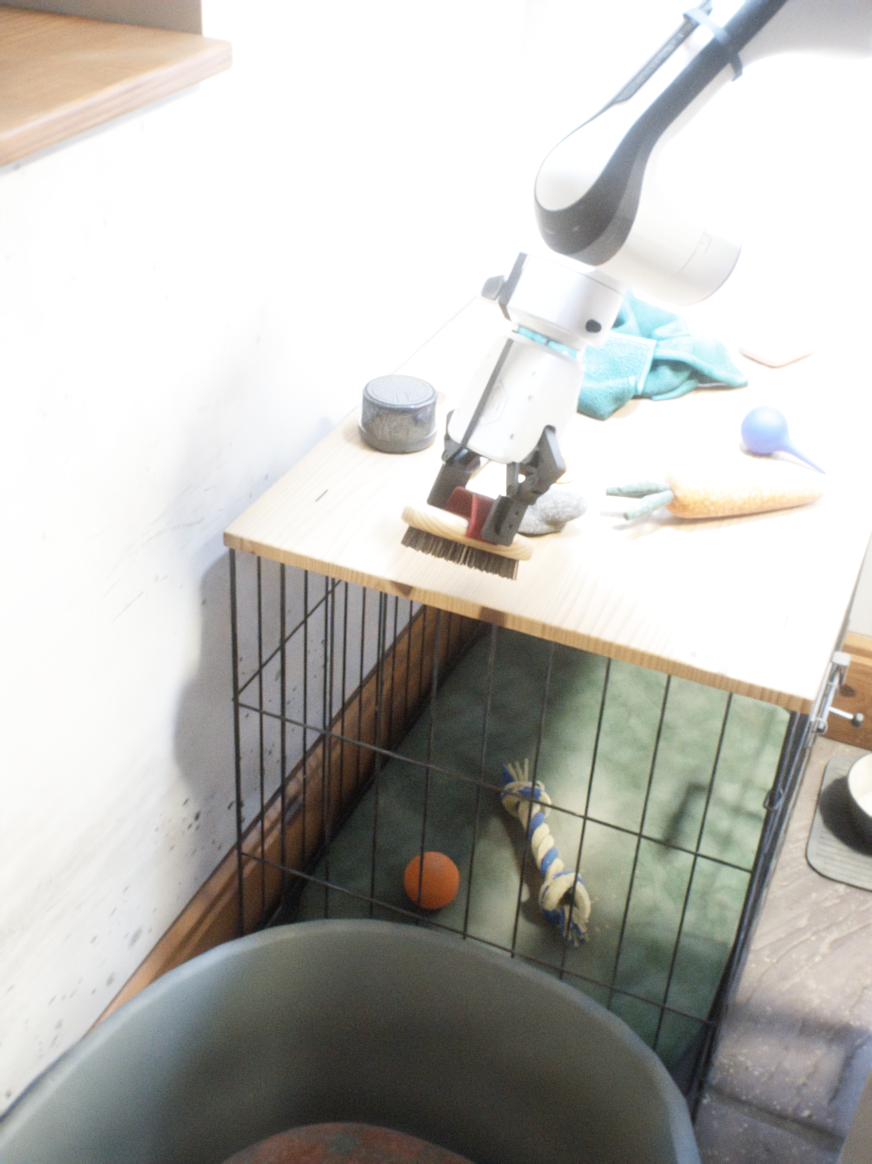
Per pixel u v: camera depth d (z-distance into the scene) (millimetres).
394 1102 1511
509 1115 1457
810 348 1730
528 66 1839
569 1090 1402
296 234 1380
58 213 1023
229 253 1268
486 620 1270
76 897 1316
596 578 1308
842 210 1767
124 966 1450
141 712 1340
